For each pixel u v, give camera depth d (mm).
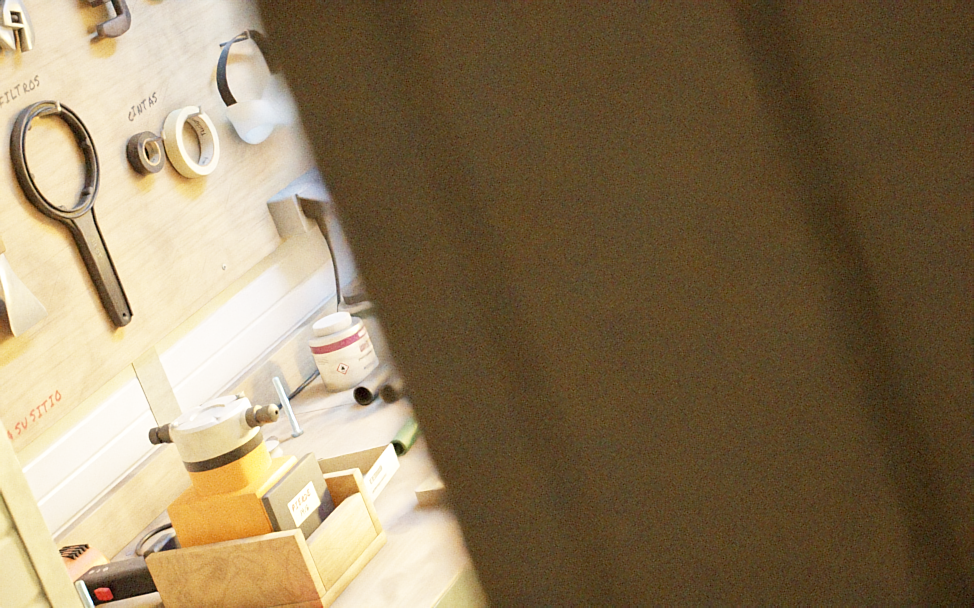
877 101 170
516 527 197
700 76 173
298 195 3526
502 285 187
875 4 167
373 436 3167
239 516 2655
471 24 179
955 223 171
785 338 179
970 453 178
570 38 176
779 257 177
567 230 183
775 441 183
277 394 3468
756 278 178
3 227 2997
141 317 3218
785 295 178
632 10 173
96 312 3132
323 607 2618
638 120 177
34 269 3035
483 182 184
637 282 182
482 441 195
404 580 2626
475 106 181
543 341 187
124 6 3274
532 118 180
